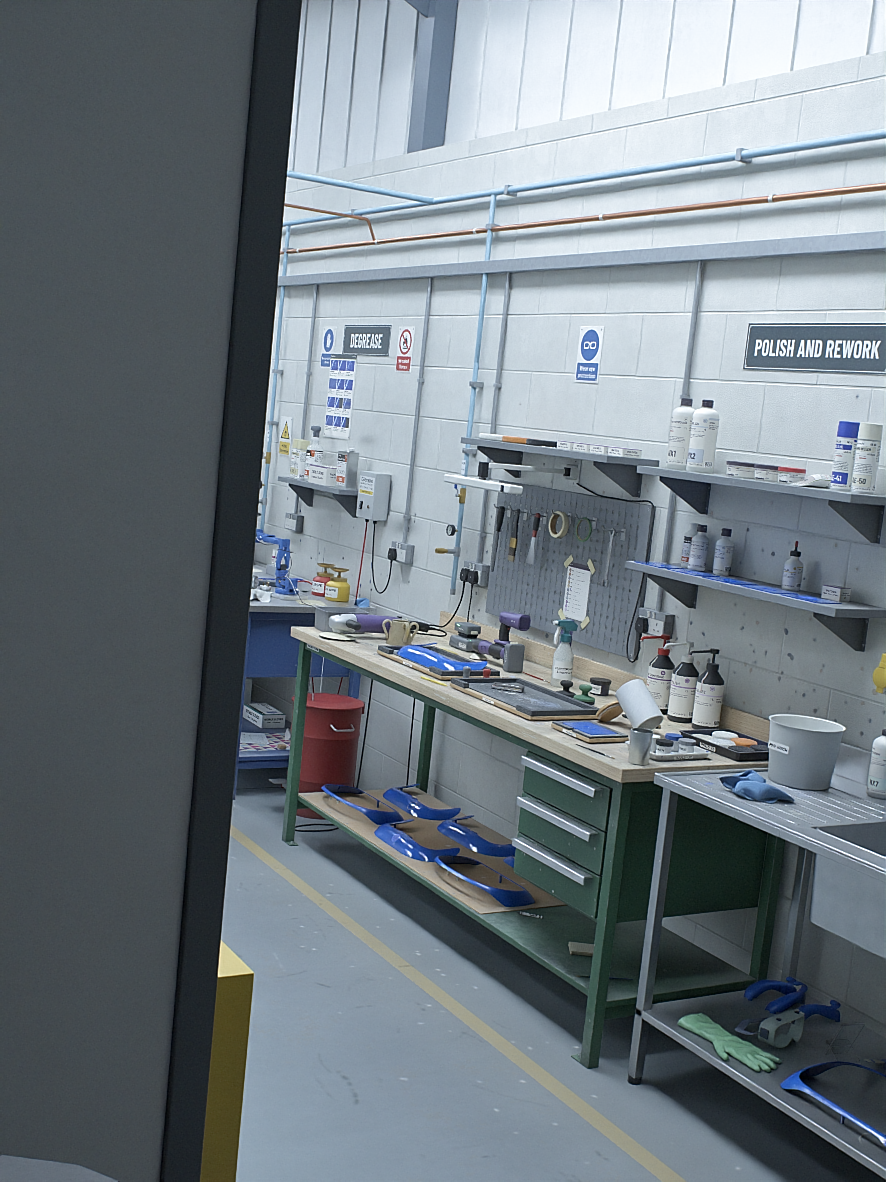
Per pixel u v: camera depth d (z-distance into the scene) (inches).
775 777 159.21
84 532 56.18
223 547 58.75
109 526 56.64
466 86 254.95
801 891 169.14
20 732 56.16
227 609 59.27
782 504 177.98
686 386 193.04
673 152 197.82
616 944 181.89
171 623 58.56
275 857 227.38
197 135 55.93
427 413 254.46
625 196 206.84
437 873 202.21
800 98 177.08
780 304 179.16
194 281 56.79
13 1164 7.31
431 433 253.06
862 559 166.55
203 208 56.50
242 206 57.12
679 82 204.45
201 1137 62.57
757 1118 155.79
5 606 55.10
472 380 238.23
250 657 256.13
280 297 306.18
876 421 165.26
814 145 172.30
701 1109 156.55
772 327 180.12
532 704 184.44
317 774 249.31
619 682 203.07
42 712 56.47
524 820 175.82
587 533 211.35
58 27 52.73
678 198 196.65
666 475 183.24
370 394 273.36
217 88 56.03
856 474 160.72
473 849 214.42
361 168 279.00
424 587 253.81
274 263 57.92
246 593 59.58
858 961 165.53
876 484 165.02
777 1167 145.62
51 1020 58.68
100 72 53.73
